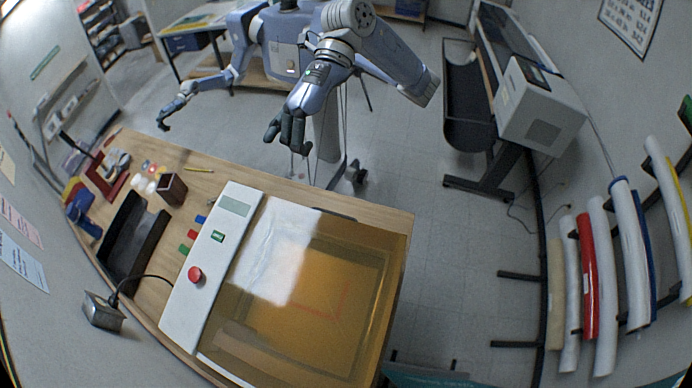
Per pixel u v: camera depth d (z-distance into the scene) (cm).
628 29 51.8
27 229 19.5
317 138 144.9
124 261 60.8
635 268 35.4
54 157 150.4
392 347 119.4
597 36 86.9
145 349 34.6
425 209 173.1
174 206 76.1
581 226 78.6
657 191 39.0
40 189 48.1
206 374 40.8
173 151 92.3
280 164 199.0
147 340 39.9
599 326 50.0
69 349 11.1
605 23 73.6
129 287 52.7
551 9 146.8
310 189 80.5
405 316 130.3
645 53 41.9
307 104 31.3
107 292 45.5
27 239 17.3
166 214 70.5
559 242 97.0
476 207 172.3
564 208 126.3
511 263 143.7
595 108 99.4
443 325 124.8
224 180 82.9
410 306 133.8
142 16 345.1
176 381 31.0
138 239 66.7
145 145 95.7
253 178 83.3
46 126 120.1
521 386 89.5
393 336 123.4
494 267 143.6
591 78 101.8
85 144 101.2
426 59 302.0
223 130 225.7
